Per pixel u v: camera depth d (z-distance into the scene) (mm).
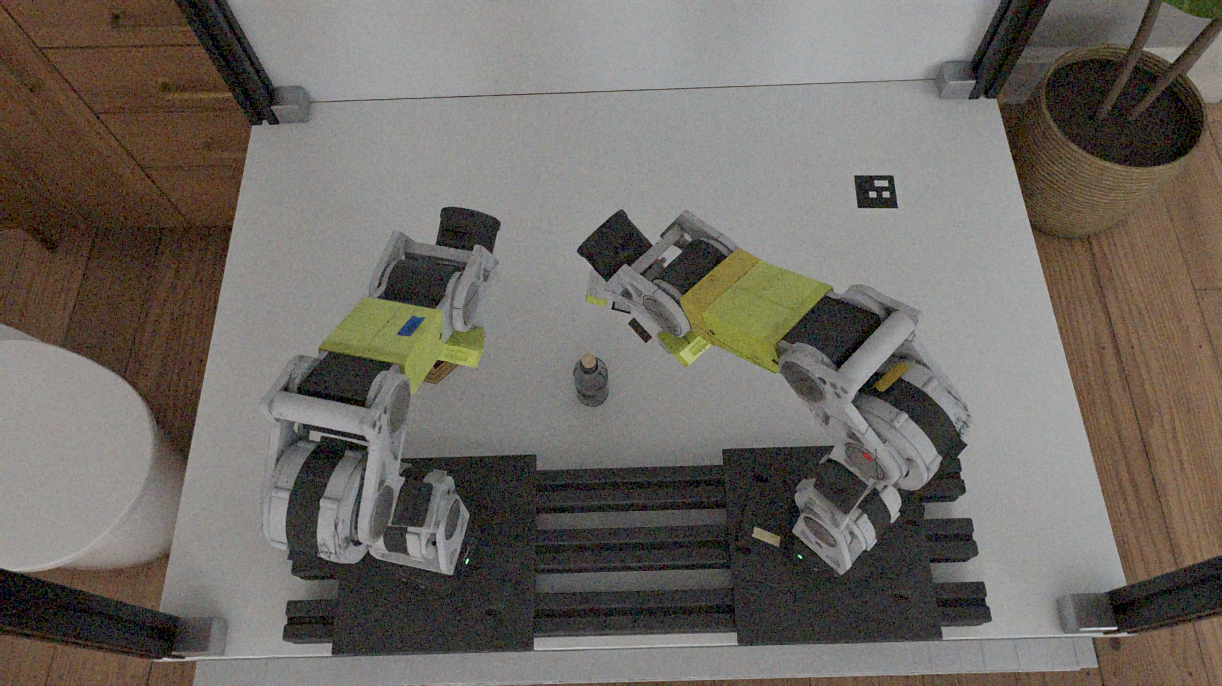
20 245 2058
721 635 914
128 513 1355
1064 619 901
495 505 923
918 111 1198
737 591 887
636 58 1171
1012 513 959
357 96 1227
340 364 609
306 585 948
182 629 897
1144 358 1856
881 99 1208
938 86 1206
